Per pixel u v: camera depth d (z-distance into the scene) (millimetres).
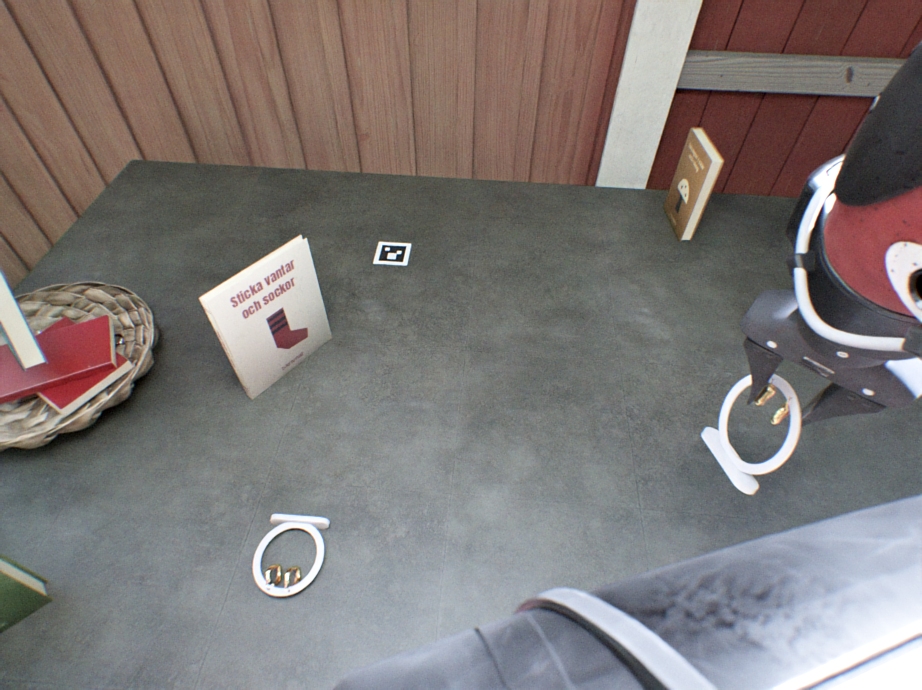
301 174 1293
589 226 1176
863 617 77
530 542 721
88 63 1266
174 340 945
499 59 1204
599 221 1188
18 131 1415
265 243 1122
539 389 887
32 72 1293
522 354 935
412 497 761
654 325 985
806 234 282
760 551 99
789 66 1165
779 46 1171
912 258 209
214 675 617
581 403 870
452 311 1001
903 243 211
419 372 906
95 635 642
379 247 1119
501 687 77
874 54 1170
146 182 1262
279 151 1416
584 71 1210
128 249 1104
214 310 718
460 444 817
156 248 1107
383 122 1335
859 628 76
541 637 86
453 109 1297
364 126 1346
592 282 1058
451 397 874
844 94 1200
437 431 832
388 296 1025
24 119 1401
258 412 850
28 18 1212
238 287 731
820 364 355
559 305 1015
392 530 729
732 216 1207
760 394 477
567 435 830
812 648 74
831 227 259
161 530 725
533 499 761
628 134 1280
